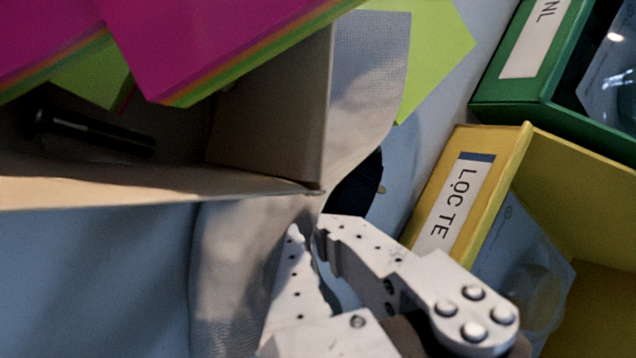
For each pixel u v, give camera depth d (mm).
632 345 405
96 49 163
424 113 339
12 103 197
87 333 228
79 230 220
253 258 241
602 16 429
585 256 461
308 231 192
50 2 138
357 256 160
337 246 171
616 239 388
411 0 273
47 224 212
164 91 135
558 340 450
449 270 134
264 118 187
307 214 191
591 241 420
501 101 340
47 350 219
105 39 159
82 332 227
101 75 169
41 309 215
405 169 335
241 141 198
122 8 135
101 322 231
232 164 200
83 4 140
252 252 244
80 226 220
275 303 143
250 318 220
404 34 253
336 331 123
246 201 255
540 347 419
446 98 350
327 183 201
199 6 131
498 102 341
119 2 135
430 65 280
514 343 119
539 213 424
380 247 162
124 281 235
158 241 242
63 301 220
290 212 235
